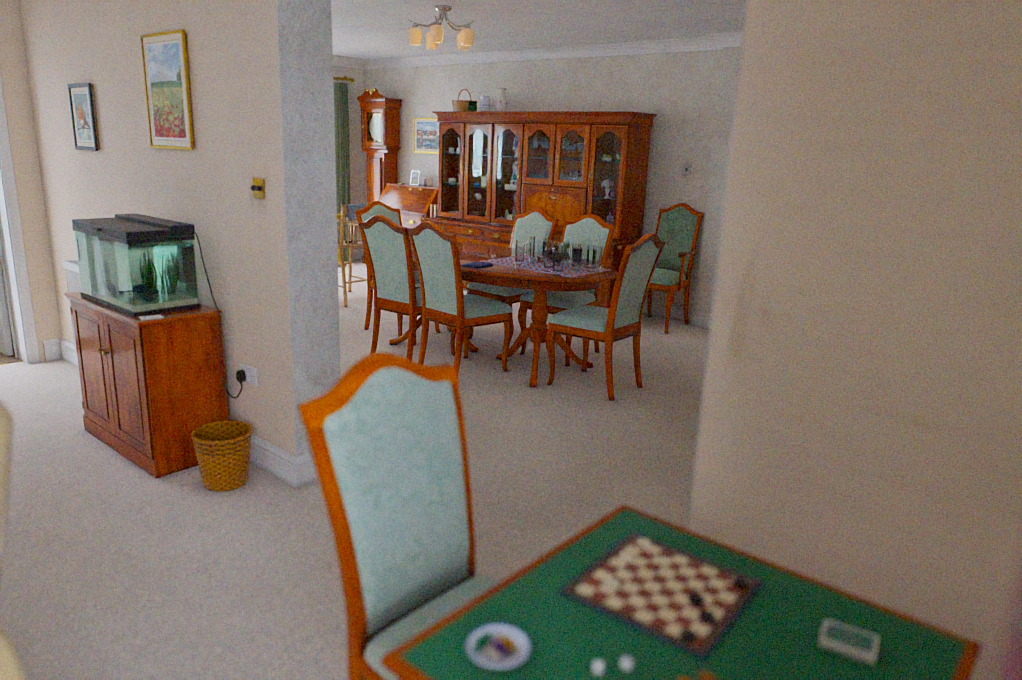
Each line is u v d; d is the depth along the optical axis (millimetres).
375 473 1612
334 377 3365
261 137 3027
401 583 1664
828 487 1742
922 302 1543
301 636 2323
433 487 1734
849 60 1552
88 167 4221
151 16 3442
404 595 1702
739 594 1426
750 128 1713
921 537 1626
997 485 1512
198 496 3195
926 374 1562
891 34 1493
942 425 1559
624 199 6588
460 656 1227
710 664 1232
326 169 3113
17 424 3892
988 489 1524
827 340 1684
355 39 7259
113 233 3218
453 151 7991
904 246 1546
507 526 3045
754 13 1661
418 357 5392
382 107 8721
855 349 1647
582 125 6709
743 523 1905
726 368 1858
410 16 5809
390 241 4936
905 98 1497
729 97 6141
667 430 4166
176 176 3558
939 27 1438
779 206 1701
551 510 3194
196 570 2652
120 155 3920
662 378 5120
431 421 1745
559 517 3136
